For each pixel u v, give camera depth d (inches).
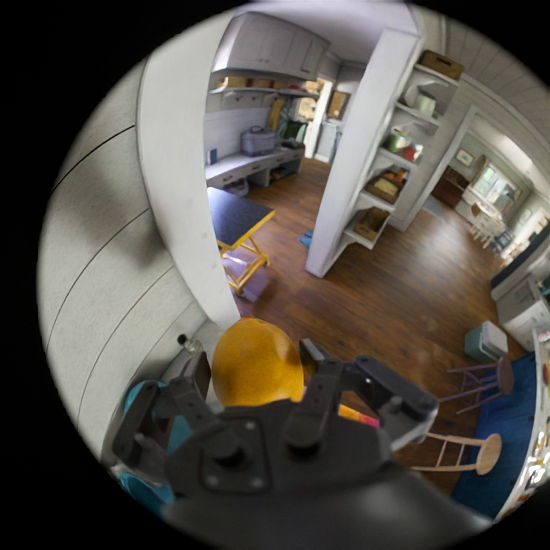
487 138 103.45
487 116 35.92
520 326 73.41
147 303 8.10
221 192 46.71
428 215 139.78
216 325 17.23
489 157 128.10
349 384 3.82
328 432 1.98
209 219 9.84
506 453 20.34
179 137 4.44
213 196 44.77
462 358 64.02
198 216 8.82
